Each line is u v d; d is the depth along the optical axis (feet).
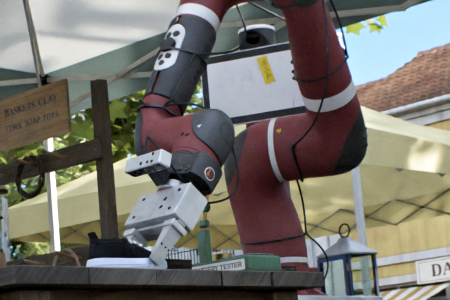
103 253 6.803
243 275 7.251
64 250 16.714
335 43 8.310
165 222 7.012
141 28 18.289
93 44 18.967
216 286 7.109
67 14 18.227
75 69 19.666
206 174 7.176
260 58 9.310
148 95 7.886
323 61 8.295
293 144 8.679
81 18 18.259
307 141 8.715
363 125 8.697
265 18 16.922
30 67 19.831
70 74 19.748
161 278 6.791
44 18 18.465
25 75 19.907
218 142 7.372
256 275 7.330
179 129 7.504
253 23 17.065
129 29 18.358
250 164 8.914
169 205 7.069
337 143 8.639
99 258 6.795
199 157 7.204
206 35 8.067
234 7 17.413
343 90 8.449
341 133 8.601
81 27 18.513
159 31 18.326
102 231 16.731
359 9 15.869
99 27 18.428
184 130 7.454
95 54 19.279
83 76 19.396
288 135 8.776
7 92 19.632
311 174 8.853
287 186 9.239
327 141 8.645
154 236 7.237
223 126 7.435
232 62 9.394
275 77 9.256
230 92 9.383
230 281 7.168
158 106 7.805
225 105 9.390
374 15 15.819
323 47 8.249
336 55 8.330
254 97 9.307
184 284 6.908
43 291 6.344
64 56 19.479
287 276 7.510
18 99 17.928
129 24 18.207
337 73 8.373
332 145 8.650
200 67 8.026
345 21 16.121
